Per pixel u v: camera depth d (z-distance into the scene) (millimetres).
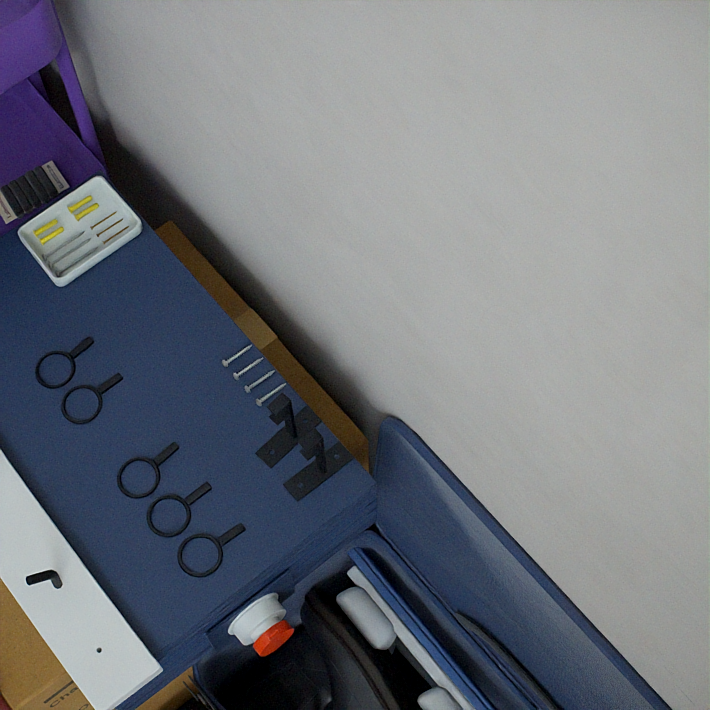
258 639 1101
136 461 1125
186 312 1195
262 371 1164
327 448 1126
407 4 668
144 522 1097
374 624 1405
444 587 1353
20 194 1426
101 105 1415
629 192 602
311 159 949
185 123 1173
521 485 1012
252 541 1086
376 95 778
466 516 1170
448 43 659
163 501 1106
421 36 679
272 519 1096
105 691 1010
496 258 782
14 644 1157
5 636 1161
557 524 996
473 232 786
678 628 909
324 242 1048
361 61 764
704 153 528
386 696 1351
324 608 1405
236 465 1120
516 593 1178
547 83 602
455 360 960
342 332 1169
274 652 1511
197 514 1099
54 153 1466
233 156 1111
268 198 1102
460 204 776
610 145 589
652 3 492
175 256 1225
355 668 1371
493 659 1451
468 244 804
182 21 996
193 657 1126
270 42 868
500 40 613
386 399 1185
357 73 780
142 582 1071
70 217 1247
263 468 1118
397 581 1486
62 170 1454
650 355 688
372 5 704
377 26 716
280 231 1133
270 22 845
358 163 875
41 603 1047
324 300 1153
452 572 1300
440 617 1405
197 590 1067
